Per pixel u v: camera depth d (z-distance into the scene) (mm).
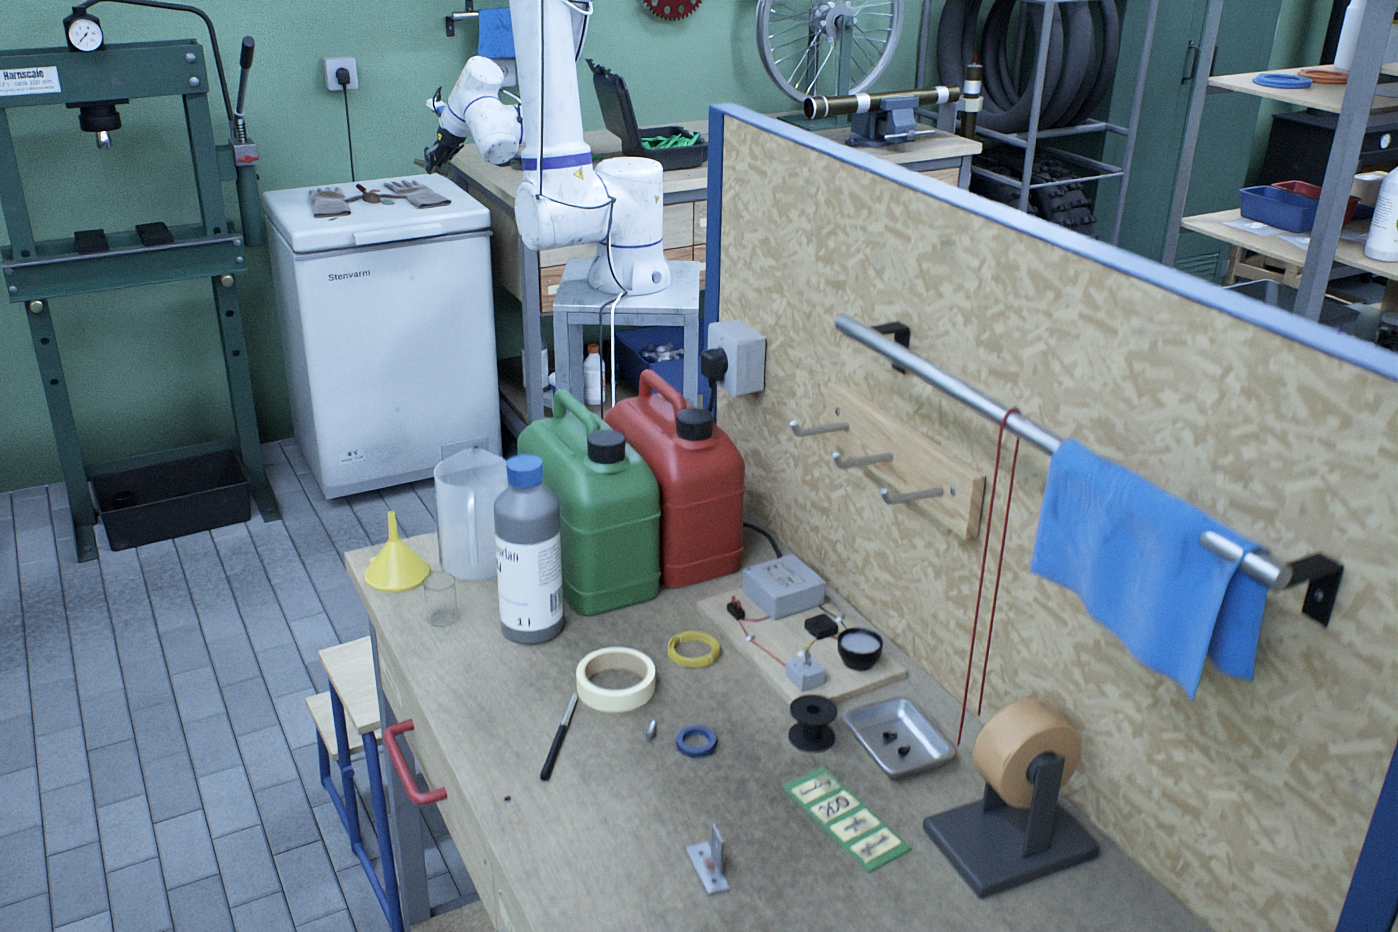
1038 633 1388
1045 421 1312
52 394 3424
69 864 2449
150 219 3673
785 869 1294
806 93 4264
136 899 2371
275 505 3699
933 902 1256
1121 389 1206
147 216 3666
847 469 1683
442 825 2551
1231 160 4931
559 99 2737
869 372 1591
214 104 3628
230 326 3571
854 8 4460
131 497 3576
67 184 3536
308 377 3544
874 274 1540
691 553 1747
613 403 2938
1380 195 2835
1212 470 1125
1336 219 2874
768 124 1717
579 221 2806
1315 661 1064
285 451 4059
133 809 2586
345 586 3345
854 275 1580
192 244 3392
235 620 3198
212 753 2743
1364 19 2725
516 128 3118
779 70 4422
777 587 1679
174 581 3359
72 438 3495
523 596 1607
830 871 1292
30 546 3515
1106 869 1297
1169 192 4844
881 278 1529
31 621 3188
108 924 2317
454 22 3845
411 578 1761
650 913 1240
